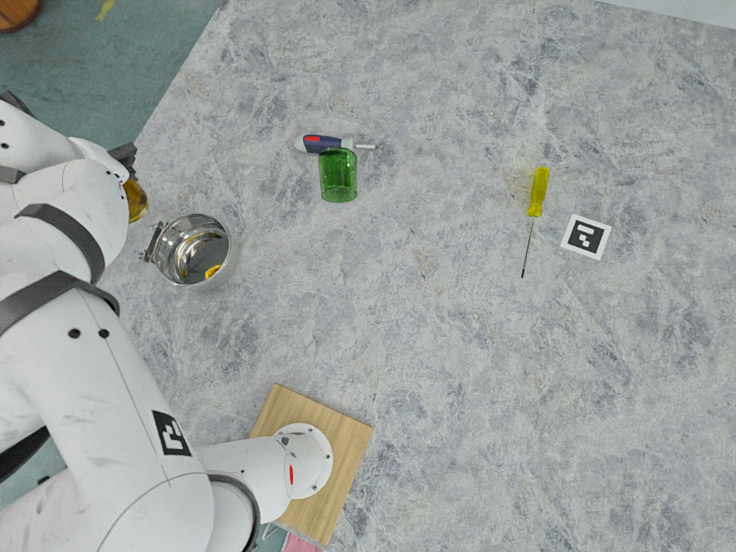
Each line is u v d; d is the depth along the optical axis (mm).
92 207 394
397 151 967
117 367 250
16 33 2177
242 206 966
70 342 234
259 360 864
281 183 973
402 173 950
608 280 841
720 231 847
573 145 929
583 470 753
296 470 579
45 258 352
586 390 789
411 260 892
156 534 216
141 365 276
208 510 254
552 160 924
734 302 807
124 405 239
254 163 995
